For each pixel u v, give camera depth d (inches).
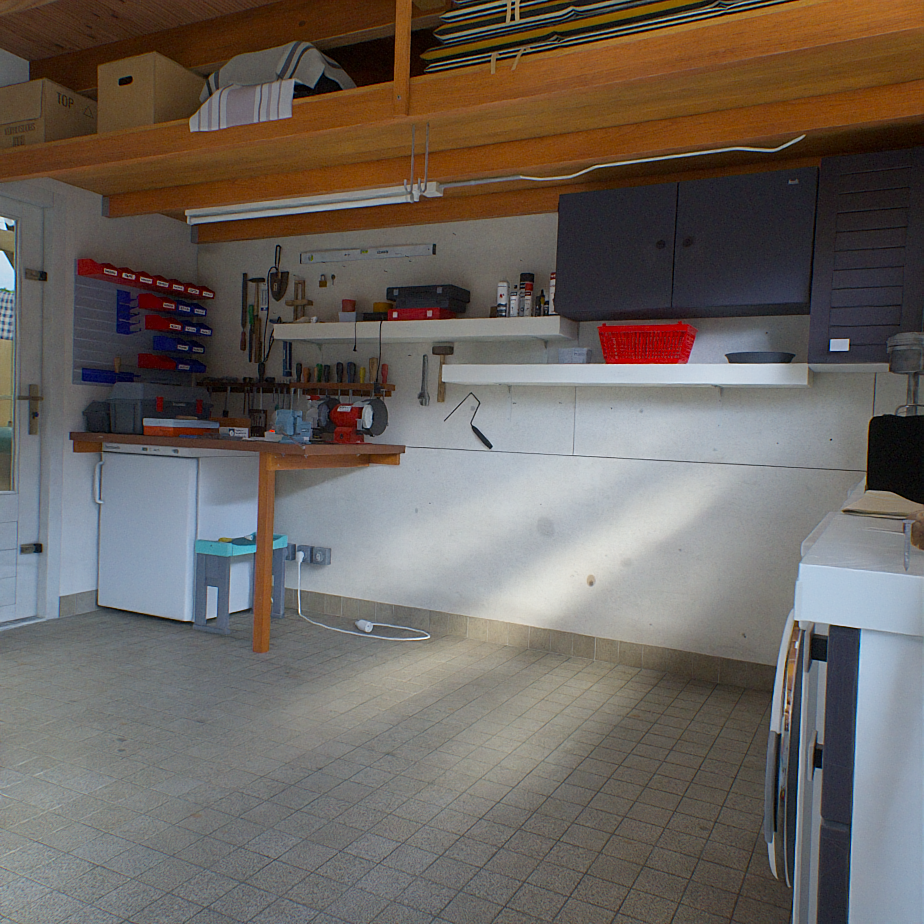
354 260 161.30
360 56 135.87
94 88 137.89
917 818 21.86
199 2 121.31
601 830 80.42
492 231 147.67
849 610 22.12
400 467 157.47
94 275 153.48
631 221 123.97
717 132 105.93
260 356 172.45
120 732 100.52
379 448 148.73
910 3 76.45
